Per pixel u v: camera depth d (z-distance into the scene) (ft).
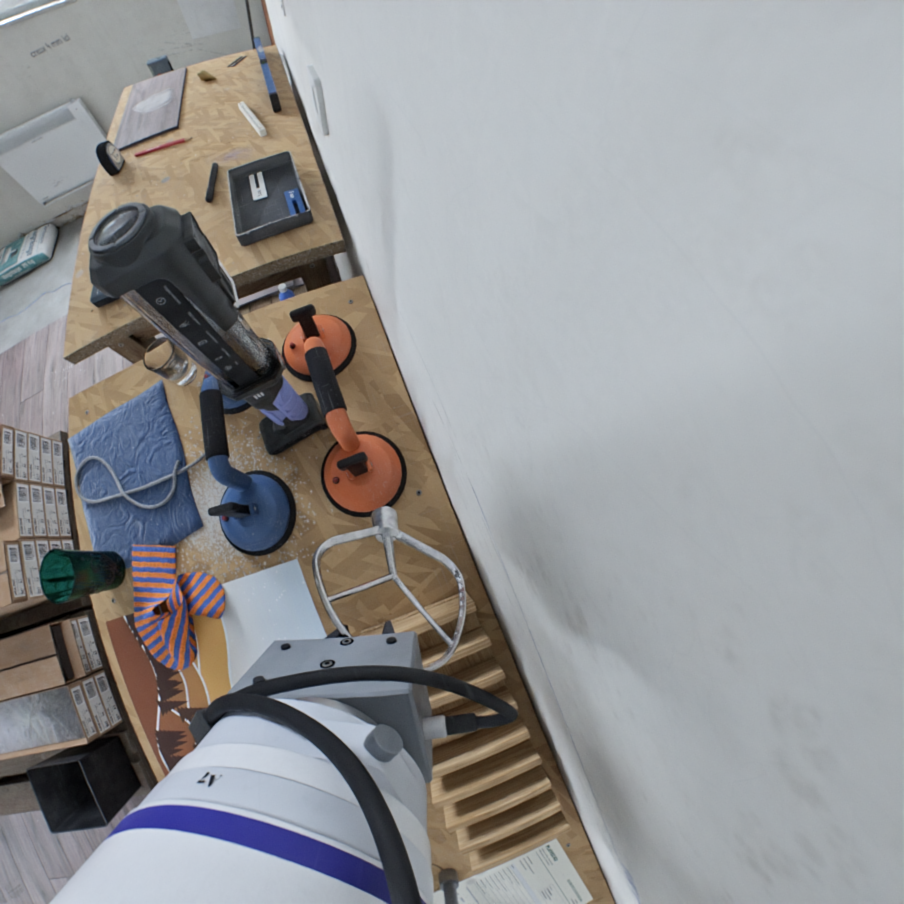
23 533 2.326
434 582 1.374
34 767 1.775
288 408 1.143
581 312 0.271
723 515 0.193
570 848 1.112
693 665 0.253
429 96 0.324
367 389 1.523
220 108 1.883
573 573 0.478
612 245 0.205
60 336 3.963
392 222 0.746
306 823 0.168
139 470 1.294
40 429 3.601
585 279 0.248
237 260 1.534
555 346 0.331
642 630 0.331
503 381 0.492
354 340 1.556
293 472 1.402
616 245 0.202
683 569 0.246
